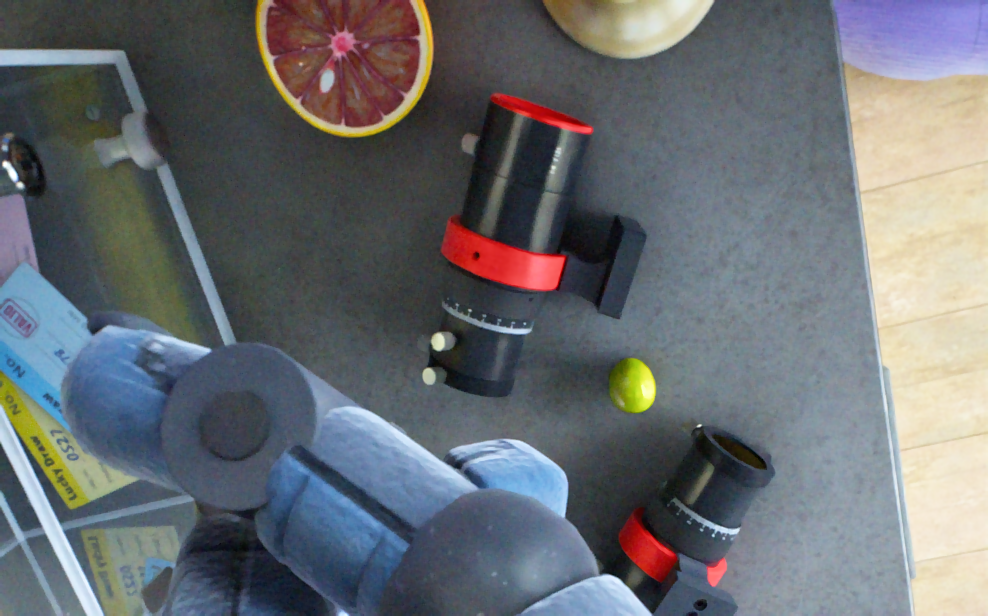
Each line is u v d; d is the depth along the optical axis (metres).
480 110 0.497
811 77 0.479
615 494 0.576
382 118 0.472
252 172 0.519
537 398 0.556
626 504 0.578
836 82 0.479
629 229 0.482
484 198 0.469
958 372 1.414
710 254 0.517
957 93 1.270
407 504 0.106
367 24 0.451
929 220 1.334
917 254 1.353
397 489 0.107
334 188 0.519
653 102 0.489
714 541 0.530
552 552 0.104
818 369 0.537
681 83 0.485
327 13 0.449
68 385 0.116
